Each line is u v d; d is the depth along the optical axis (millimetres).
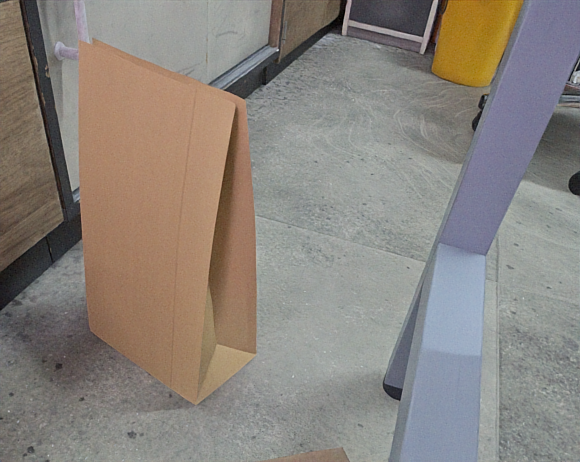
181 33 783
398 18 1724
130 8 639
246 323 584
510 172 405
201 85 395
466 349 366
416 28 1731
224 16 954
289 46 1328
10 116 497
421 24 1719
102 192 490
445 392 333
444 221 465
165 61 764
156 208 458
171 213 450
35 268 668
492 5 1416
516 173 405
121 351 606
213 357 577
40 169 564
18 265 634
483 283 428
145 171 446
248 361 627
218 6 917
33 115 527
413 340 420
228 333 577
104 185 484
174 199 441
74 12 545
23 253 579
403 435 308
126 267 522
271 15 1191
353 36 1807
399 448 308
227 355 595
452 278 426
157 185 445
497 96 370
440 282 419
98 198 497
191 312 496
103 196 492
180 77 403
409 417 314
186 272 473
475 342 373
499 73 379
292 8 1254
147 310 536
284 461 529
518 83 361
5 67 471
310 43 1627
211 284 524
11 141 509
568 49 339
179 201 438
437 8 1777
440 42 1570
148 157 437
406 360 574
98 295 576
